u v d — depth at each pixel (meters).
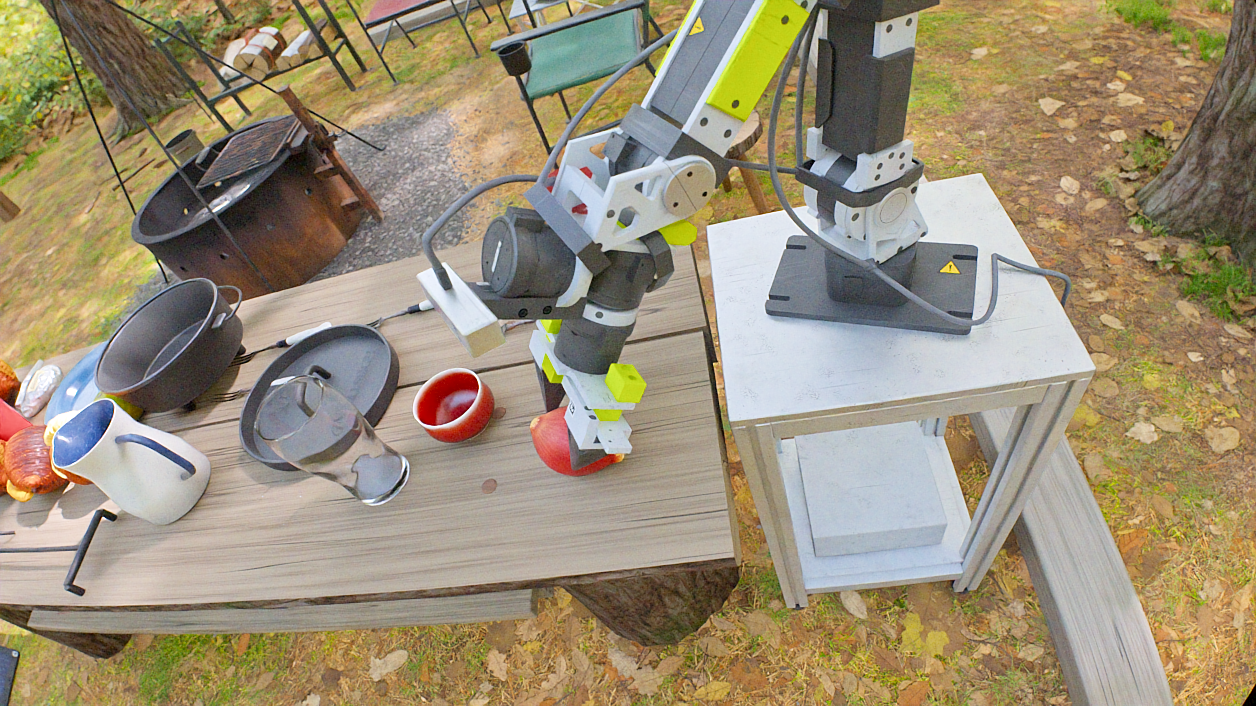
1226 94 1.198
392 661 1.352
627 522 0.574
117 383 0.856
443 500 0.651
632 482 0.599
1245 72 1.113
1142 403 1.220
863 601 1.157
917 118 2.031
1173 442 1.148
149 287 2.943
